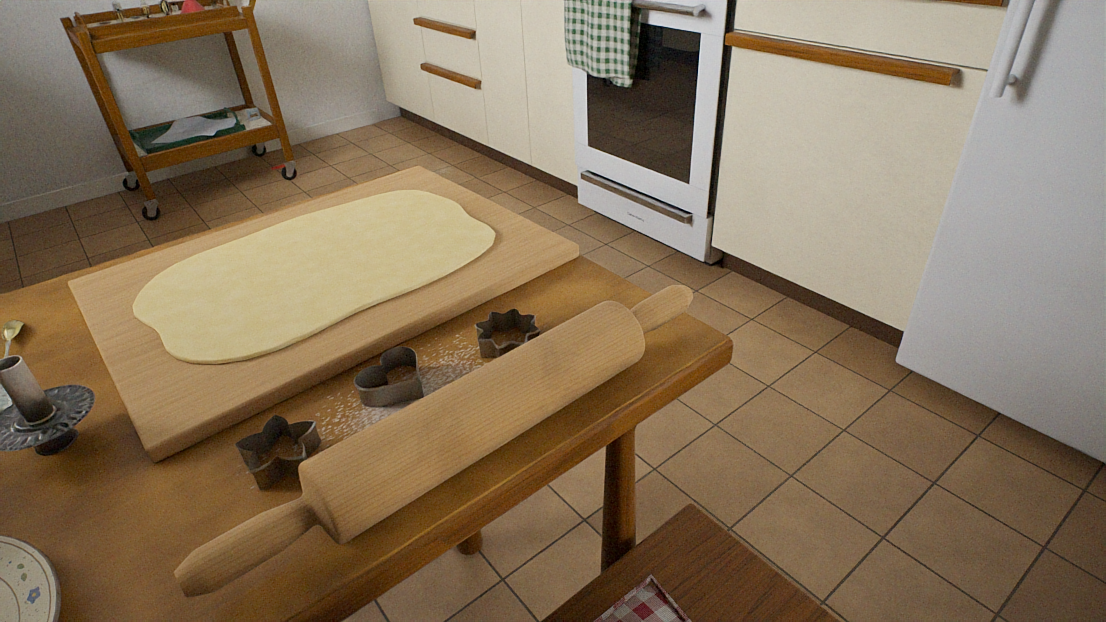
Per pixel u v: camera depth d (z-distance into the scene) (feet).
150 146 8.434
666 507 4.311
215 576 1.168
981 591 3.726
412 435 1.342
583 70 6.645
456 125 9.590
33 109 8.310
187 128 8.971
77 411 1.587
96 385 1.802
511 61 7.922
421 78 9.876
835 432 4.791
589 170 7.435
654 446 4.762
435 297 1.994
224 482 1.488
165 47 8.920
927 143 4.513
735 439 4.781
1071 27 3.540
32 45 8.049
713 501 4.333
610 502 2.270
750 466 4.564
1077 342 4.110
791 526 4.144
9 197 8.527
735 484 4.441
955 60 4.183
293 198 8.760
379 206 2.519
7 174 8.416
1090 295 3.955
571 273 2.173
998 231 4.221
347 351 1.789
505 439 1.469
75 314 2.109
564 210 8.065
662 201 6.675
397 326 1.876
